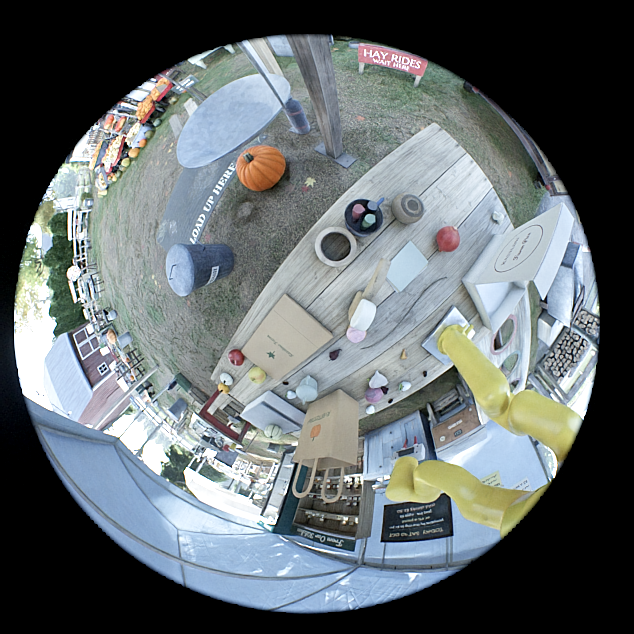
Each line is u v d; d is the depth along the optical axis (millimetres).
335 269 433
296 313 500
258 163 616
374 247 381
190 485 1735
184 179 921
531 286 515
